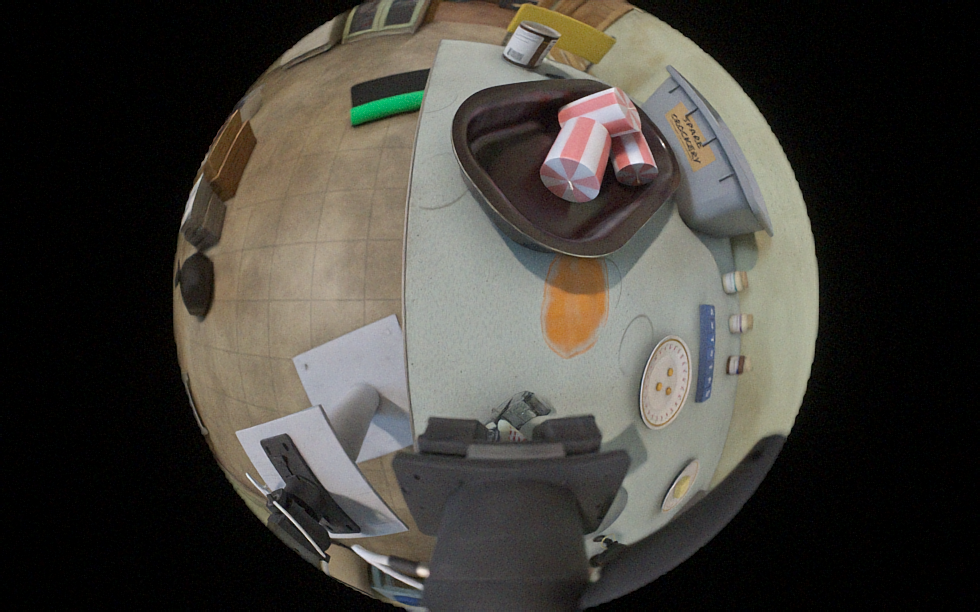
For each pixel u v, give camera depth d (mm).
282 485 192
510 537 56
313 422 243
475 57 312
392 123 1012
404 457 91
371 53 1006
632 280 329
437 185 263
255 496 414
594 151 246
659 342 336
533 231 209
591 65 634
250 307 723
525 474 87
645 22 335
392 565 53
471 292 260
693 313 377
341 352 842
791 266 274
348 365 845
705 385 346
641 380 316
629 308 321
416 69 1091
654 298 341
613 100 225
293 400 750
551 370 276
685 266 383
